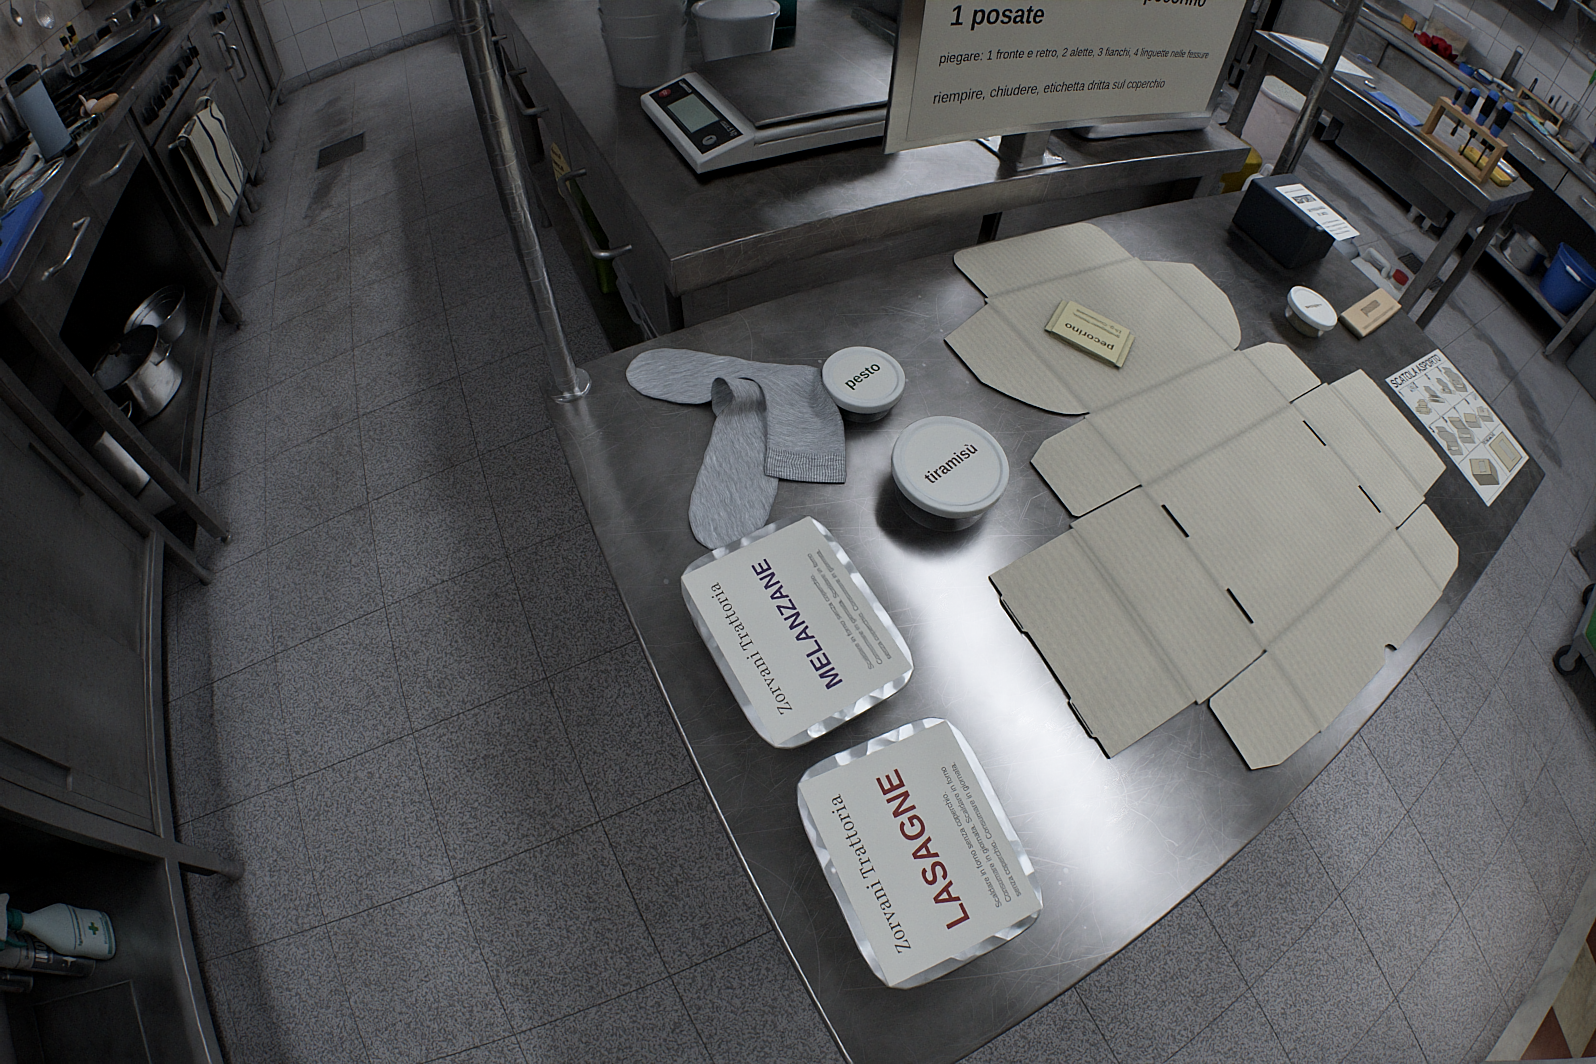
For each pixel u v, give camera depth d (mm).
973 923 348
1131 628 482
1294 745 431
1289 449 583
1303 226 705
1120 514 535
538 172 1854
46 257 820
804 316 646
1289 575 508
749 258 637
